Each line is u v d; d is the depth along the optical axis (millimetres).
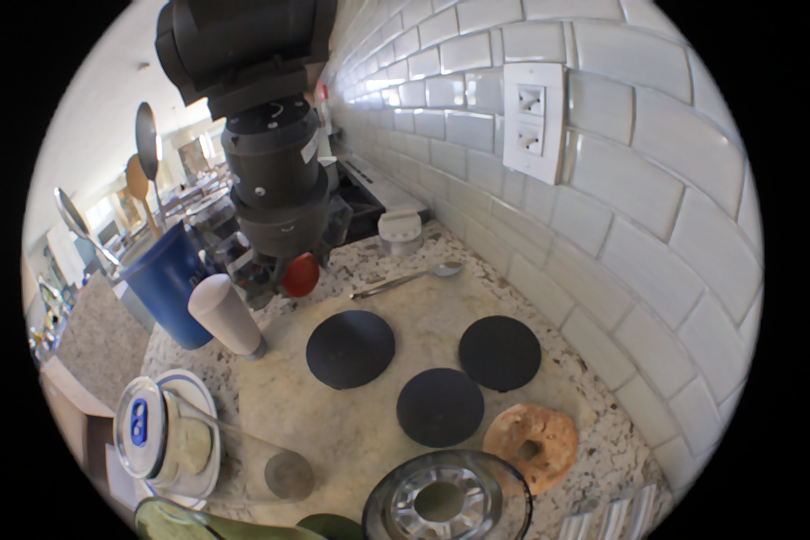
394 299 297
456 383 190
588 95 98
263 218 130
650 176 79
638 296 113
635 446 83
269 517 96
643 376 105
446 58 220
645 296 106
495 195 261
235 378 218
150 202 4711
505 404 174
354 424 179
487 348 212
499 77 170
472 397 177
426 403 179
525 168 195
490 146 235
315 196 147
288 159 103
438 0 156
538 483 93
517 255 260
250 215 129
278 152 95
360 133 732
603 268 148
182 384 192
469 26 154
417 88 315
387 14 262
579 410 145
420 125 360
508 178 230
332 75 792
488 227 300
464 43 179
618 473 72
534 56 119
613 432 111
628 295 124
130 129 1470
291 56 69
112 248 3090
